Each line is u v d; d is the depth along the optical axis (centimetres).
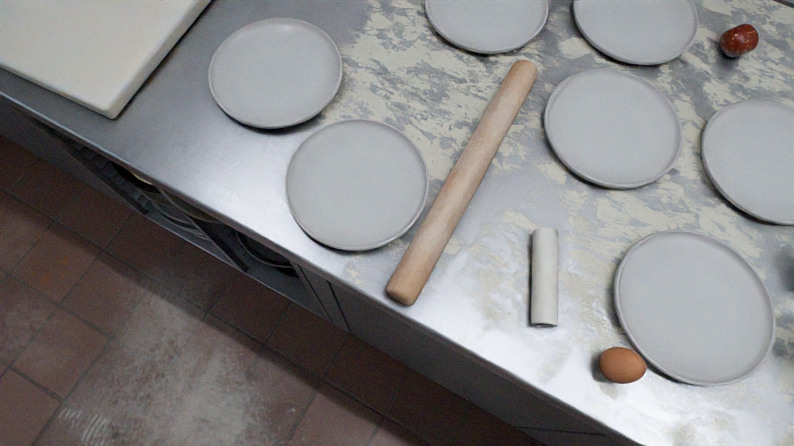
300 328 151.5
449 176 67.4
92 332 149.9
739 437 58.9
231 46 76.9
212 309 153.1
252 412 142.6
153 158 70.9
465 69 77.5
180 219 128.0
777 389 60.9
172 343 149.2
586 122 73.5
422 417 142.9
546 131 71.7
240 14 80.7
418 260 61.8
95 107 71.0
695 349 61.7
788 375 61.5
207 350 148.6
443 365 99.0
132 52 73.9
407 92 75.7
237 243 121.6
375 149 71.2
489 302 64.2
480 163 67.2
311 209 67.6
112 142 71.7
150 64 74.7
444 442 140.7
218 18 80.3
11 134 140.6
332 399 144.2
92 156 114.4
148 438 139.6
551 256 63.2
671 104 73.5
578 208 69.3
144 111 73.7
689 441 58.6
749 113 74.5
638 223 68.6
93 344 148.6
